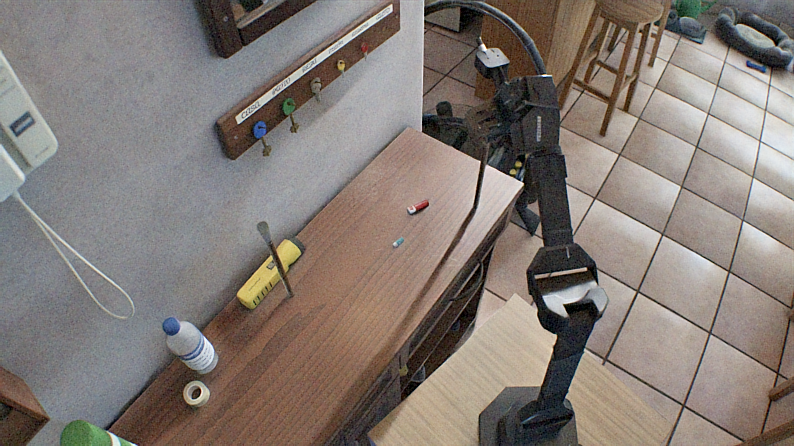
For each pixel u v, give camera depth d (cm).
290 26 74.5
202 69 64.6
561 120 240.9
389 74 106.6
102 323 70.1
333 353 88.8
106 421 80.2
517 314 111.7
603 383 101.1
